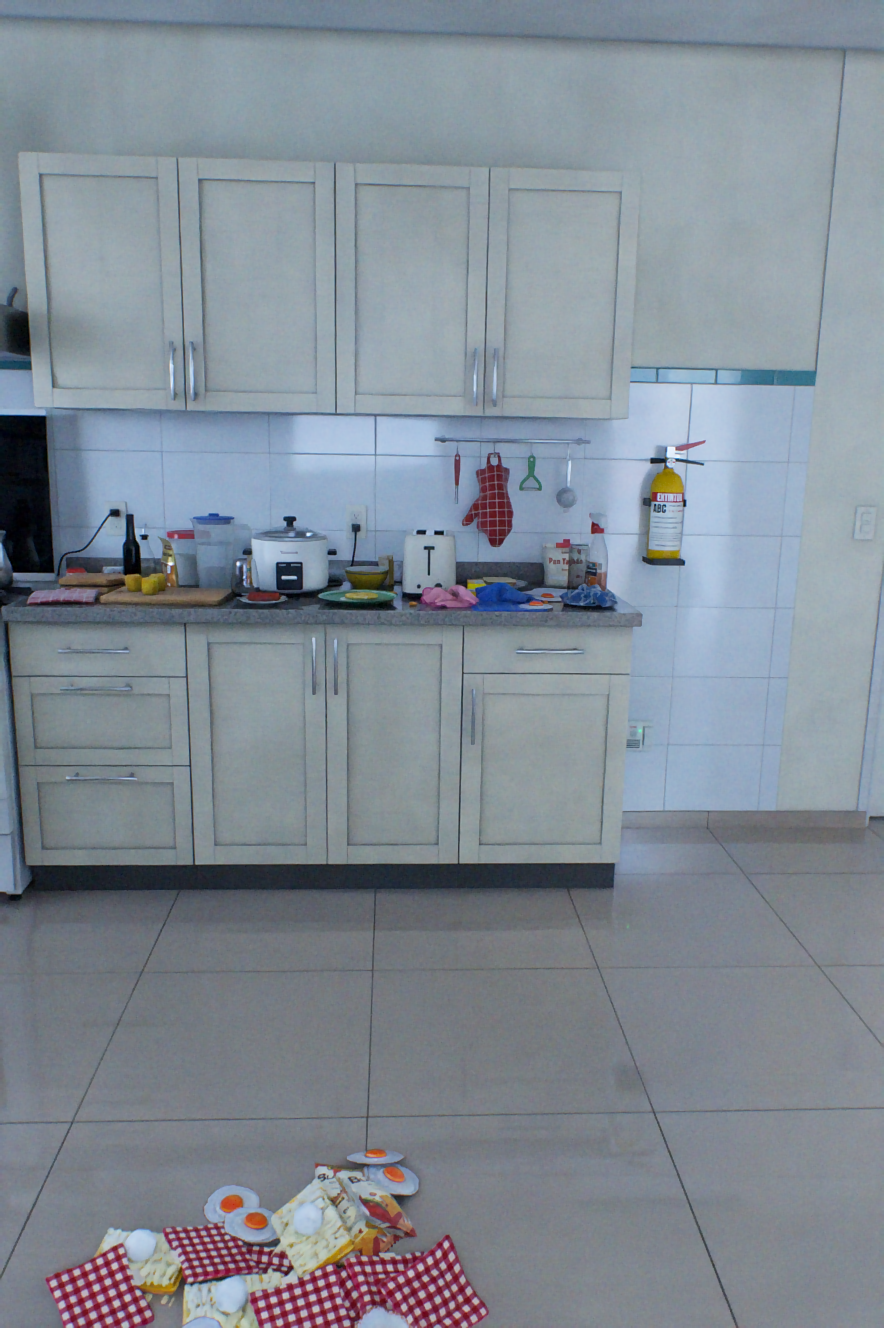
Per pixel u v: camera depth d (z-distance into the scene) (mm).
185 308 3018
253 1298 1624
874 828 3818
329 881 3222
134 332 3033
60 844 3091
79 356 3039
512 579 3409
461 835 3142
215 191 2961
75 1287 1659
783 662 3682
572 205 3018
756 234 3368
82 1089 2227
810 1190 1966
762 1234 1854
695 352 3439
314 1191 1814
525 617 2964
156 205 2961
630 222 3029
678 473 3517
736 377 3457
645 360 3436
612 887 3277
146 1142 2065
